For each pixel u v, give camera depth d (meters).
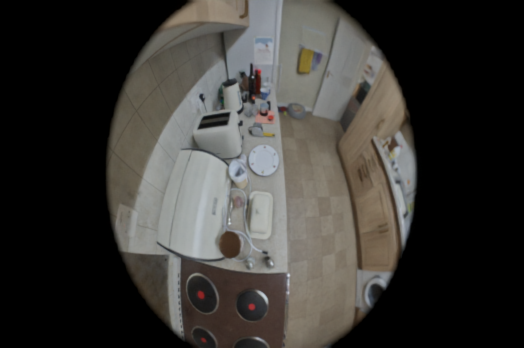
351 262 0.989
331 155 1.797
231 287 0.341
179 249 0.250
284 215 0.482
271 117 0.742
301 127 2.072
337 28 0.718
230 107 0.718
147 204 0.246
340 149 1.672
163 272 0.251
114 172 0.103
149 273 0.175
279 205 0.502
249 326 0.255
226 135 0.463
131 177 0.175
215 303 0.291
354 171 1.301
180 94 0.393
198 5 0.068
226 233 0.329
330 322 0.617
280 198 0.517
